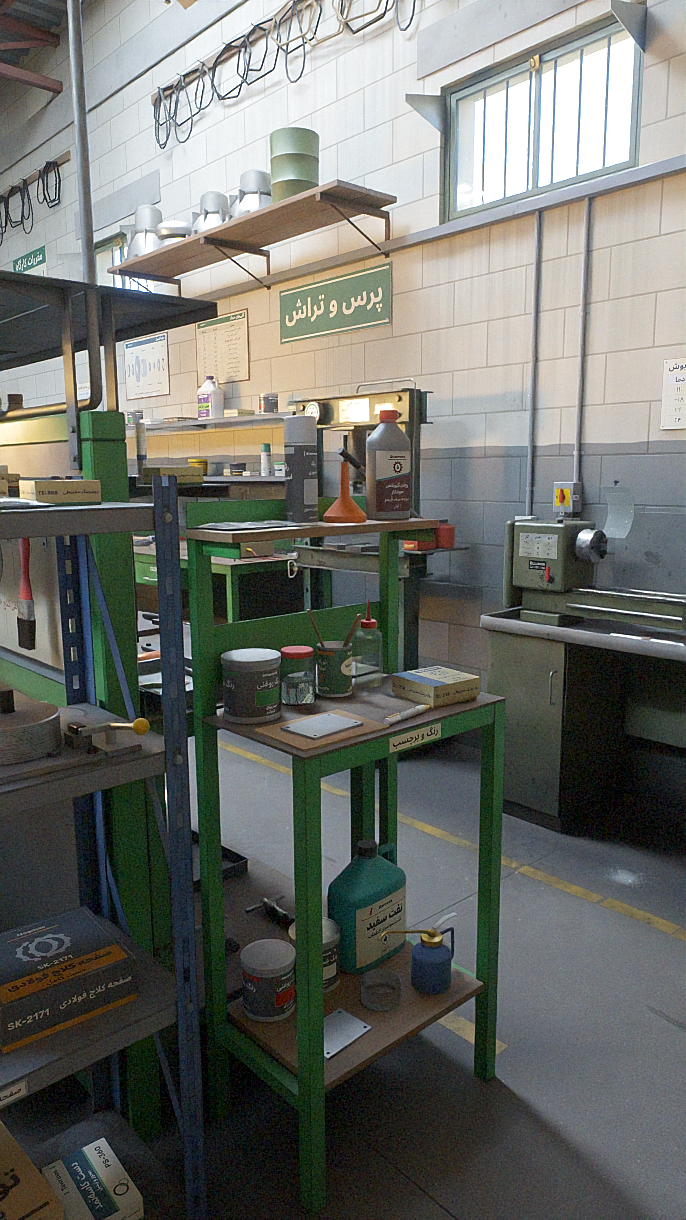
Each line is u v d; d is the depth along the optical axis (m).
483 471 3.886
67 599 1.428
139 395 6.095
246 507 1.653
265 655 1.601
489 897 1.797
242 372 5.147
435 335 3.997
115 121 5.889
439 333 3.978
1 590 1.765
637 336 3.255
